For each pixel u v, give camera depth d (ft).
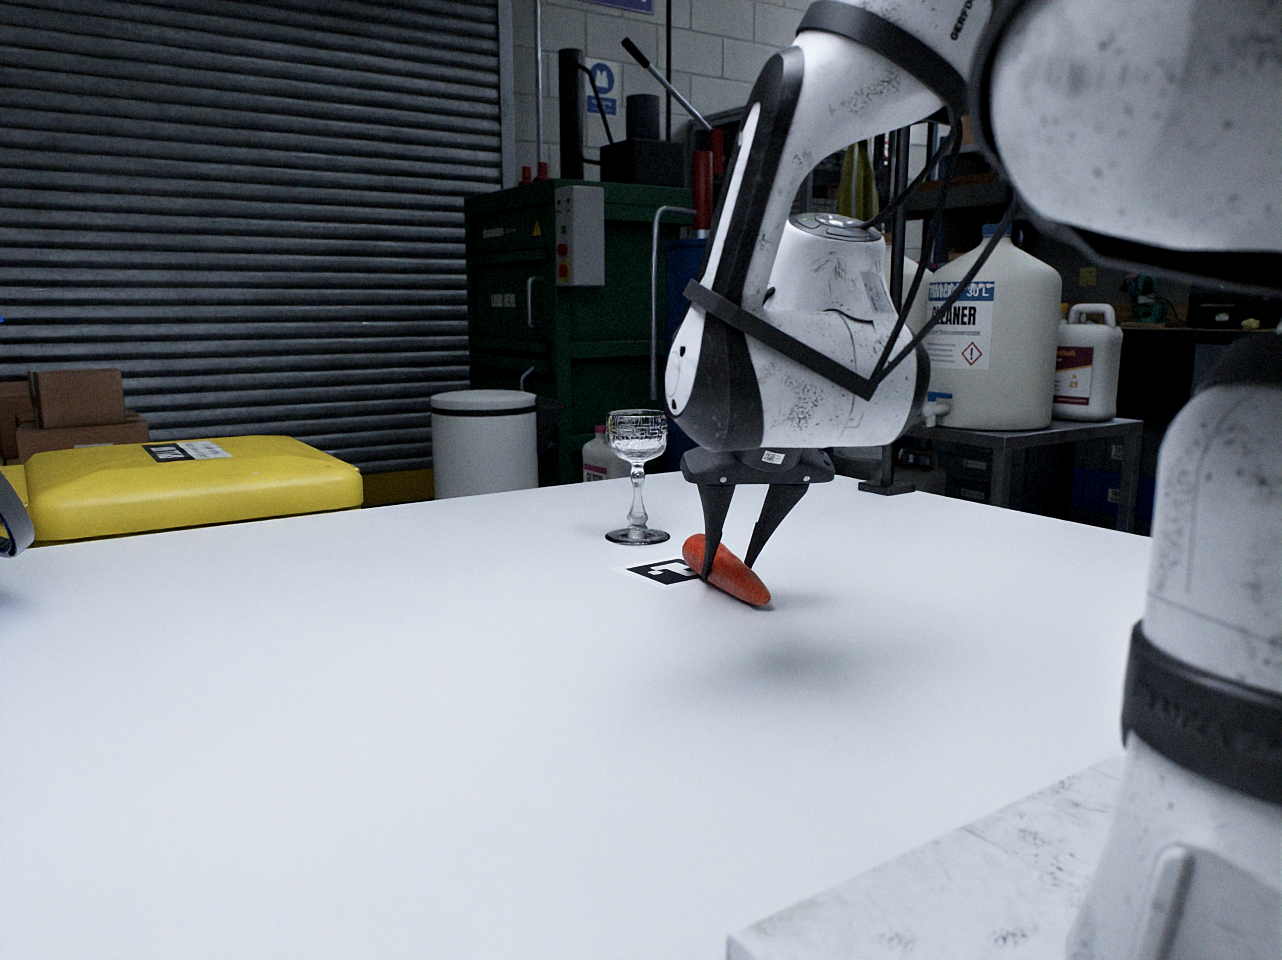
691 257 9.517
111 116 12.759
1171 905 1.052
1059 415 7.957
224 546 3.636
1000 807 1.753
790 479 2.775
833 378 2.066
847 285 2.188
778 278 2.318
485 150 15.631
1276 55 0.811
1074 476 12.647
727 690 2.283
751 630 2.701
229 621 2.779
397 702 2.215
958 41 1.864
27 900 1.481
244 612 2.860
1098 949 1.192
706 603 2.944
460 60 15.145
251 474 4.384
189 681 2.338
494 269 13.340
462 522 4.033
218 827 1.687
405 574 3.260
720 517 2.860
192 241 13.479
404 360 15.398
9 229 12.332
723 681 2.337
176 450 4.832
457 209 15.501
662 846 1.627
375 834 1.664
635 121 12.541
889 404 2.130
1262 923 0.998
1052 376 7.351
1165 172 0.880
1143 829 1.118
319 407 14.788
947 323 7.325
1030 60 0.923
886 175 17.366
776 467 2.669
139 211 13.080
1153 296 11.812
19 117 12.190
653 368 9.621
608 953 1.360
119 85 12.723
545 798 1.785
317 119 14.152
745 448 2.169
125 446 4.972
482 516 4.146
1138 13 0.830
